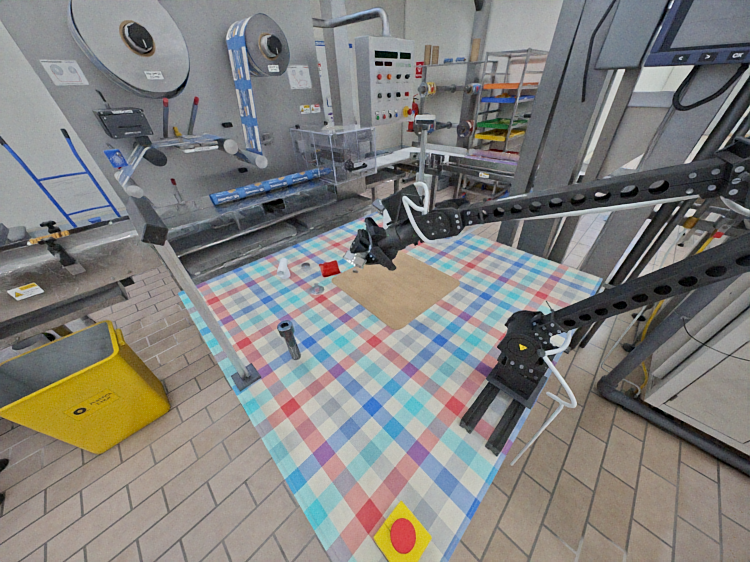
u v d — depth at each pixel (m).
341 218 1.630
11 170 1.982
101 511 1.074
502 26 3.083
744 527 0.990
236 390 0.675
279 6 1.338
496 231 2.971
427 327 0.832
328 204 1.650
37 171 2.068
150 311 2.037
